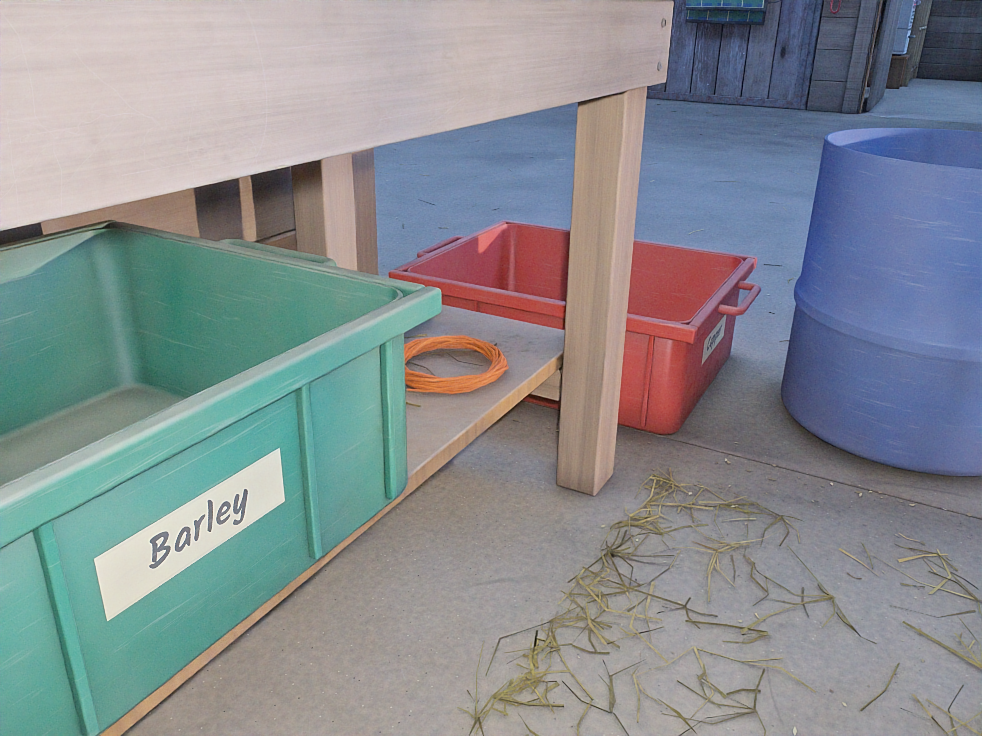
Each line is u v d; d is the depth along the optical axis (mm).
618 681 823
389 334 655
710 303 1289
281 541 617
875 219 1114
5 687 440
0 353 807
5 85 302
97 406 897
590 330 1041
